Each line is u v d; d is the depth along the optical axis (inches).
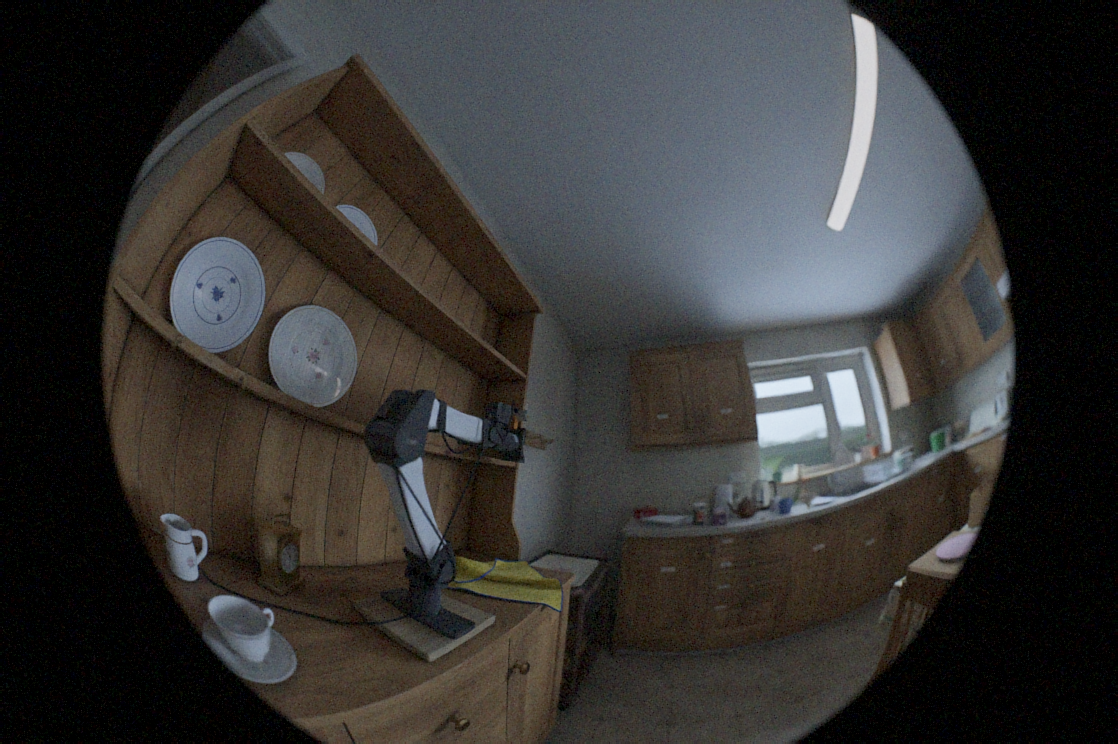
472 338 30.18
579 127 33.11
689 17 12.91
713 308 72.44
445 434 18.25
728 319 76.38
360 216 21.29
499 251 34.54
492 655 10.55
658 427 68.60
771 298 63.71
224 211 7.45
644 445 68.61
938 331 24.91
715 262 56.18
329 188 17.42
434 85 25.01
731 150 31.31
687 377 71.55
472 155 37.95
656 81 24.08
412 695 4.00
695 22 13.38
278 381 13.16
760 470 64.76
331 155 16.54
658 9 13.04
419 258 30.65
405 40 16.33
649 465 75.32
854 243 37.02
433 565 12.85
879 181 20.11
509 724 7.30
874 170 19.06
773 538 36.40
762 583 32.11
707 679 19.21
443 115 30.27
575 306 78.62
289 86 8.22
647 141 33.82
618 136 33.84
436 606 11.96
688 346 74.79
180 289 4.70
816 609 20.96
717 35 14.15
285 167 8.85
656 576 42.66
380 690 3.28
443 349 33.54
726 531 40.84
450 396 34.48
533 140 35.65
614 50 20.62
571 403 88.01
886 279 40.59
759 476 60.41
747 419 59.83
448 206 27.55
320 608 7.28
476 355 34.48
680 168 37.18
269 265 12.85
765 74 16.74
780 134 24.95
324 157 15.81
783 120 22.42
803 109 18.67
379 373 24.27
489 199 46.96
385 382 24.98
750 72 17.63
